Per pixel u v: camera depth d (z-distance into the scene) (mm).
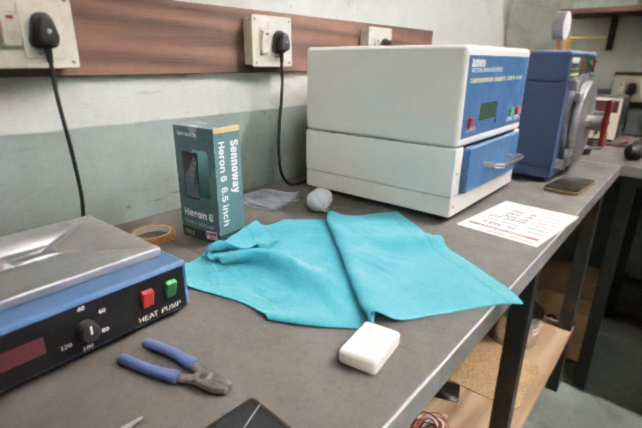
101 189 739
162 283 471
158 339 456
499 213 841
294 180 1064
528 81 1021
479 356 1282
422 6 1384
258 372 409
